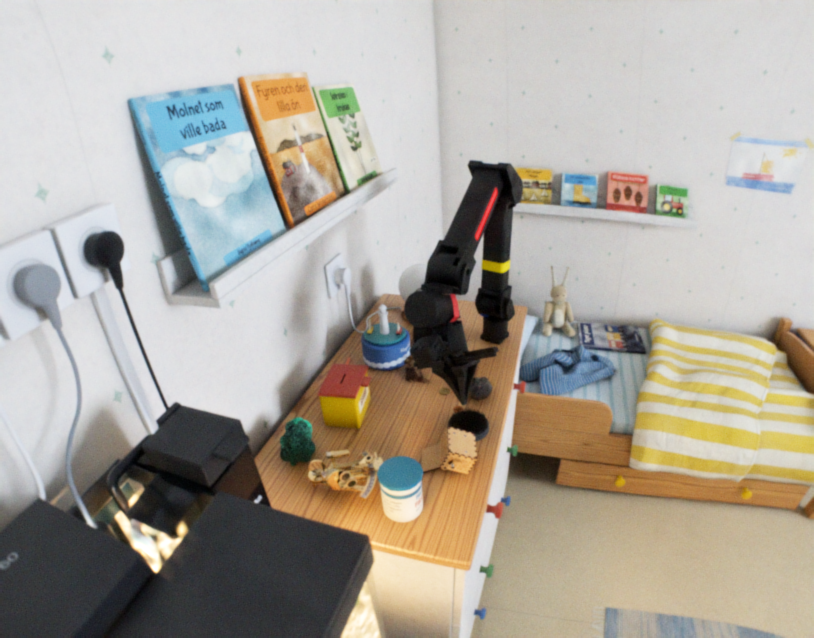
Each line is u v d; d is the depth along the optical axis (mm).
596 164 1724
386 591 742
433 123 1768
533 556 1411
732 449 1266
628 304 1975
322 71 908
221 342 730
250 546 345
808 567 1200
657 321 1846
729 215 1621
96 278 451
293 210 775
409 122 1489
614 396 1571
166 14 498
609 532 1450
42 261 382
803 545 1263
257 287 810
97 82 430
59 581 282
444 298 803
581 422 1466
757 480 1345
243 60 665
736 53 1331
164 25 499
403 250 1582
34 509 341
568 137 1708
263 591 309
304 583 316
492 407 908
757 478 1317
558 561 1381
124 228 512
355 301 1240
